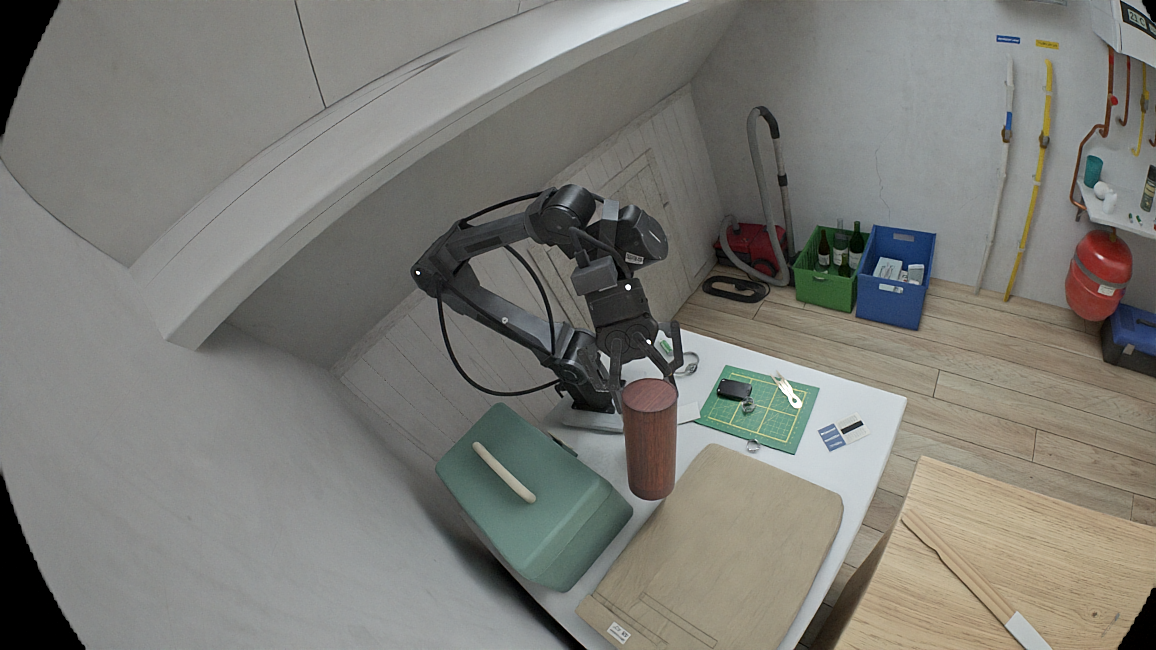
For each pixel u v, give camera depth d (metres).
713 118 1.880
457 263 0.588
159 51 0.171
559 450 0.568
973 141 1.114
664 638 0.412
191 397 0.258
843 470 0.511
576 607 0.504
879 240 1.694
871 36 1.134
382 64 0.414
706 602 0.430
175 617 0.089
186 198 0.298
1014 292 1.324
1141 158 0.576
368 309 0.954
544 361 0.667
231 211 0.329
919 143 1.285
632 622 0.443
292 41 0.286
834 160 1.611
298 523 0.272
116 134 0.178
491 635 0.369
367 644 0.201
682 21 1.061
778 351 1.711
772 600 0.402
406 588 0.331
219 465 0.229
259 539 0.205
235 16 0.213
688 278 2.143
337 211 0.410
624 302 0.484
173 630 0.082
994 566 0.297
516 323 0.668
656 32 0.997
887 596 0.343
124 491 0.115
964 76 0.989
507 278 1.372
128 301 0.237
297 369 0.702
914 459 1.125
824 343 1.639
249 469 0.269
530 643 0.422
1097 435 0.769
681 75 1.596
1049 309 1.189
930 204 1.414
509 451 0.599
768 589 0.414
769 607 0.397
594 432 0.740
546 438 0.595
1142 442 0.609
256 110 0.310
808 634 0.887
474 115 0.497
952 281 1.549
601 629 0.444
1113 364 0.860
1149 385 0.691
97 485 0.096
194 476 0.189
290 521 0.263
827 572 0.419
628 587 0.483
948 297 1.505
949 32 0.924
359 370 1.066
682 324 2.066
